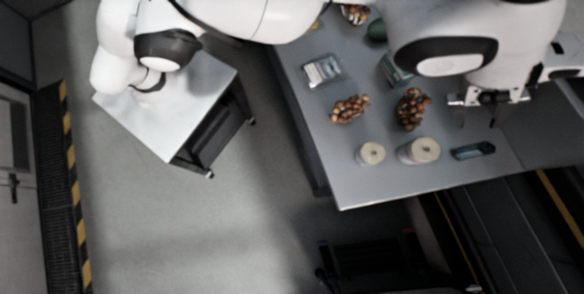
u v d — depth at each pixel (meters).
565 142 0.482
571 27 0.453
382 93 0.762
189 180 1.759
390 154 0.719
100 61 0.851
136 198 1.875
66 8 2.603
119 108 1.223
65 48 2.481
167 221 1.749
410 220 1.236
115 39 0.654
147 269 1.720
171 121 1.110
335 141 0.786
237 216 1.585
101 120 2.145
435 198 1.040
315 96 0.840
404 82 0.721
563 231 0.552
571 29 0.452
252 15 0.438
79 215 2.019
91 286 1.841
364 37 0.817
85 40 2.409
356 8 0.805
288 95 1.332
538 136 0.533
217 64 1.087
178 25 0.510
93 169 2.068
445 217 1.004
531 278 0.703
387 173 0.711
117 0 0.603
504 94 0.438
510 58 0.374
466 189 0.882
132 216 1.854
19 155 2.187
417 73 0.429
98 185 2.018
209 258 1.588
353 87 0.799
